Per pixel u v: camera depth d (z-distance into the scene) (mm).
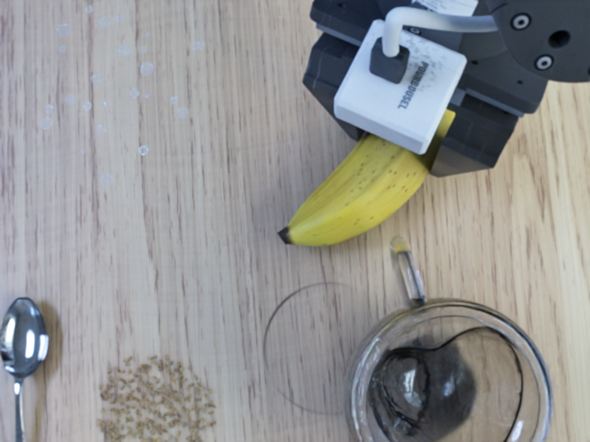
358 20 320
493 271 438
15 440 421
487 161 336
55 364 436
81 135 453
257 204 446
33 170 450
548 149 447
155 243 444
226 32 459
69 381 434
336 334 435
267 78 455
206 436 429
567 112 450
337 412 430
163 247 443
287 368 433
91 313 439
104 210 447
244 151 450
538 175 445
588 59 231
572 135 448
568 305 435
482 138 332
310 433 429
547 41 225
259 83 455
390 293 438
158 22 461
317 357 434
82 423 431
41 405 433
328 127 451
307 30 459
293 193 446
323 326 436
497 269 439
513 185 445
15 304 432
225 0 462
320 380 432
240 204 446
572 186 444
